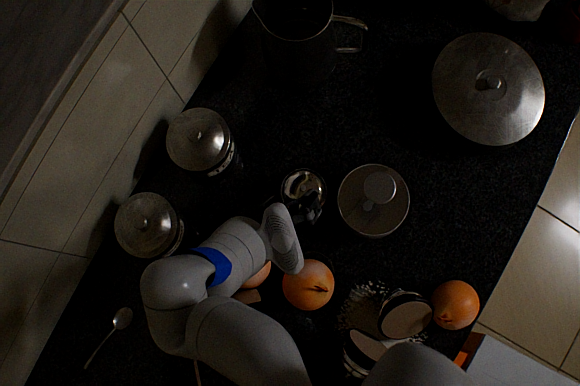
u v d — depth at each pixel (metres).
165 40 0.844
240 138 1.045
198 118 0.949
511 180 1.009
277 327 0.562
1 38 0.658
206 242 0.747
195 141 0.938
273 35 0.875
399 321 0.932
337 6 1.072
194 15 0.884
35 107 0.641
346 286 0.999
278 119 1.046
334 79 1.051
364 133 1.034
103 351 1.004
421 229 1.006
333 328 0.990
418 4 1.065
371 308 0.991
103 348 1.005
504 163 1.014
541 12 0.987
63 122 0.707
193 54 0.965
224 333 0.561
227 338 0.556
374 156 1.028
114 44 0.719
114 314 1.013
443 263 0.995
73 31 0.652
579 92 1.024
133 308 1.013
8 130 0.639
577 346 1.774
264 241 0.785
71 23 0.654
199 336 0.583
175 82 0.961
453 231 1.002
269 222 0.773
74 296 1.021
